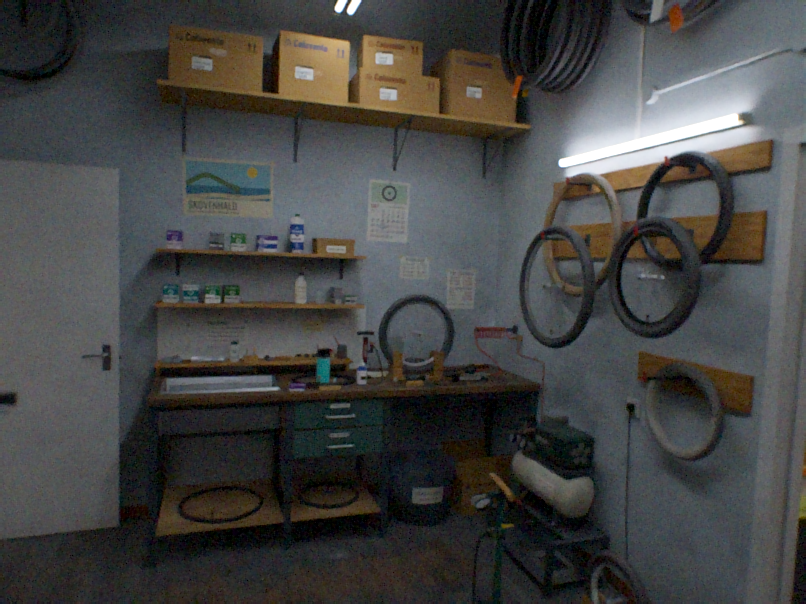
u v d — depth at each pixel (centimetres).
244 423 312.2
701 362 242.5
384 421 329.8
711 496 237.0
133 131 334.6
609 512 296.8
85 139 327.3
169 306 327.5
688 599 247.7
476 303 411.9
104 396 328.8
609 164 299.6
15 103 315.5
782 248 207.5
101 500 332.6
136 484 350.4
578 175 308.5
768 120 214.5
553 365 346.2
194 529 301.6
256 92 316.0
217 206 352.0
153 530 295.3
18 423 315.4
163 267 345.4
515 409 388.4
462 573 300.5
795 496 216.1
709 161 228.4
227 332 357.5
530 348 371.1
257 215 359.7
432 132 391.4
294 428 313.2
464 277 407.1
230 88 314.2
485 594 282.2
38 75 309.5
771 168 213.2
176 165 343.2
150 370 347.7
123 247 337.8
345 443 322.8
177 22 337.3
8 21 311.5
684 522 250.2
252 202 358.2
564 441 289.0
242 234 343.3
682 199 253.2
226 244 355.6
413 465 387.7
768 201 214.2
